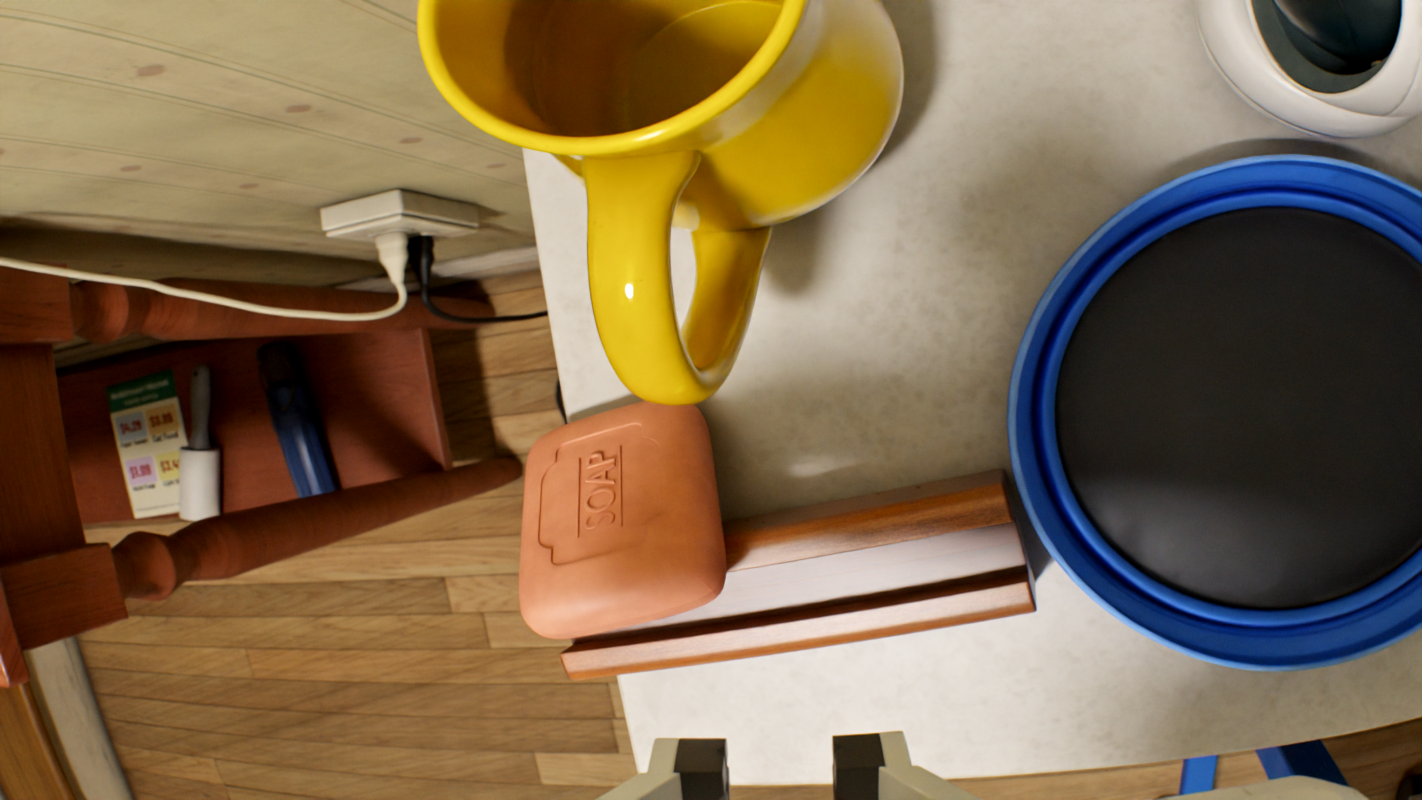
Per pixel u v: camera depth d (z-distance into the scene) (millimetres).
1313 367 288
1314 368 288
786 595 319
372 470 1123
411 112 528
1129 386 307
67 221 603
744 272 291
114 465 1245
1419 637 288
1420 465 282
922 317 327
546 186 358
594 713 1267
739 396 346
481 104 211
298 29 374
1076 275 296
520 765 1307
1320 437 290
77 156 469
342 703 1380
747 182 249
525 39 256
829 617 304
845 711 347
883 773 183
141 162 513
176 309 719
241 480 1180
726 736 360
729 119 206
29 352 589
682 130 197
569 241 358
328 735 1395
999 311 320
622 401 358
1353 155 281
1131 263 305
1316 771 503
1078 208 310
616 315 220
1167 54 295
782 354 341
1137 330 305
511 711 1301
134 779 1552
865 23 239
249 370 1160
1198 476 303
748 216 272
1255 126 290
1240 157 293
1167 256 301
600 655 326
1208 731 312
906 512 296
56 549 590
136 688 1511
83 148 458
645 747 369
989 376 323
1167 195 283
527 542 309
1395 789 988
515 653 1289
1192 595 307
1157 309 303
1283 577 299
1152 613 299
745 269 291
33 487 579
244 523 767
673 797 185
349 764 1391
